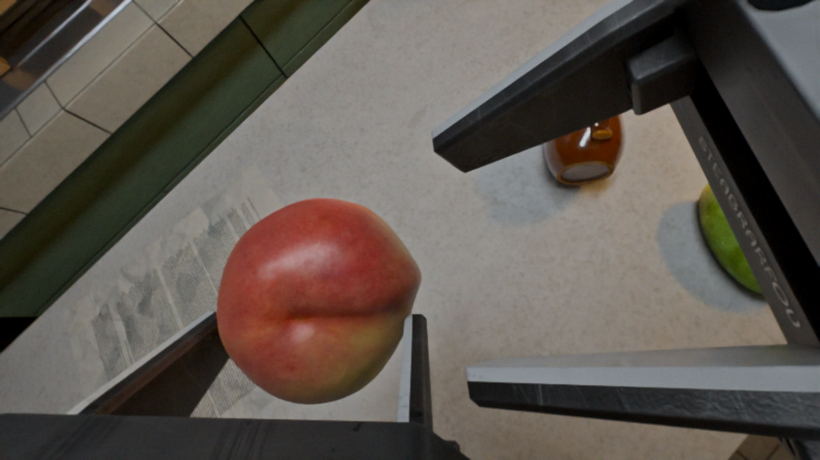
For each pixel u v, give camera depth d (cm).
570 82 7.1
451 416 37.6
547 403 5.8
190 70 57.7
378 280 9.9
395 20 57.2
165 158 64.9
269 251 9.6
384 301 10.0
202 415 43.9
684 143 40.7
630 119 43.1
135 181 63.6
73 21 52.2
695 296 35.8
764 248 5.9
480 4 54.1
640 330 36.0
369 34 57.5
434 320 41.0
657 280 37.1
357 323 9.9
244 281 9.4
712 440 32.1
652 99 6.9
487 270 41.4
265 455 5.4
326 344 9.6
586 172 37.7
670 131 41.5
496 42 51.2
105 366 49.4
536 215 42.1
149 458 5.3
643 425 33.6
